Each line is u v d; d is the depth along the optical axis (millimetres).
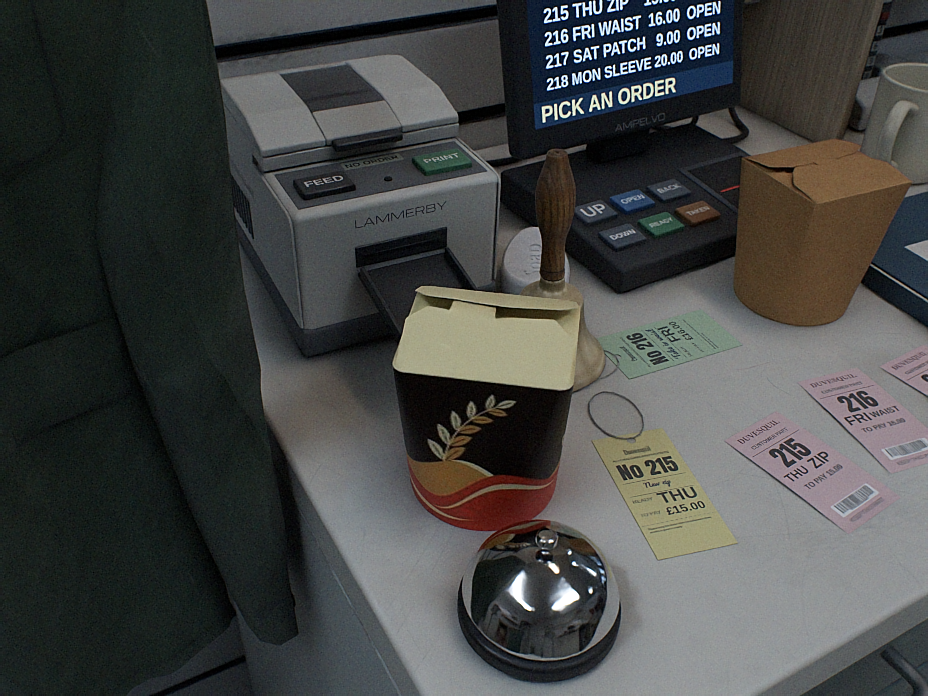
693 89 817
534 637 426
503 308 505
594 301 706
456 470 491
